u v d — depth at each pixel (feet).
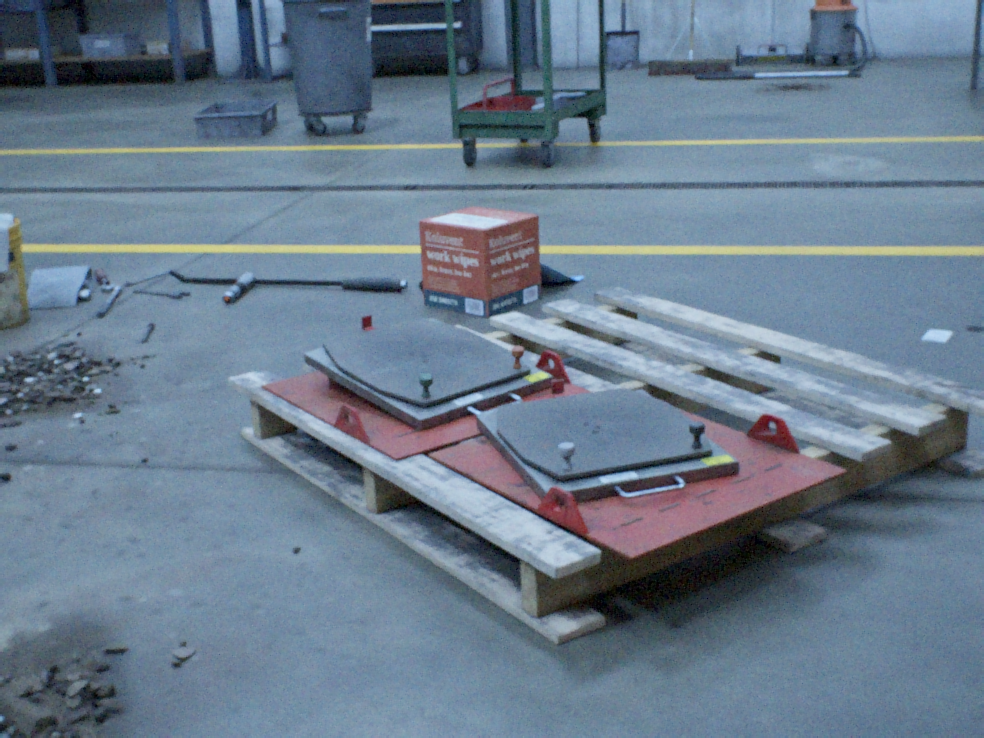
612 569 6.309
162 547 7.142
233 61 34.642
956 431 7.735
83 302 12.352
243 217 15.986
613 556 6.291
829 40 29.778
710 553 6.778
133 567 6.923
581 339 9.052
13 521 7.565
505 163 18.996
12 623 6.391
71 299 12.232
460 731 5.347
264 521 7.408
